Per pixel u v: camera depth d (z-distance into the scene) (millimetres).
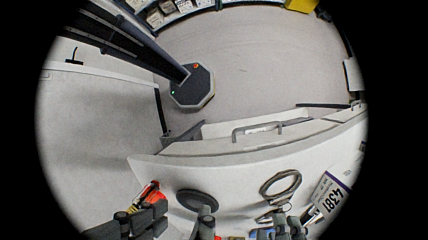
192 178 126
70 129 181
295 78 647
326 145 56
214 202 115
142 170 166
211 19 763
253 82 817
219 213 131
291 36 519
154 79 1128
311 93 595
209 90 712
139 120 763
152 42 271
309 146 73
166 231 251
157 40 1012
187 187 134
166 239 201
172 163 141
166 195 162
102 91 408
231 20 705
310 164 69
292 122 492
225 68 870
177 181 137
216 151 188
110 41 136
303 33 421
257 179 98
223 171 109
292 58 603
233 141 209
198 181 124
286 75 681
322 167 59
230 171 107
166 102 1131
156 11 588
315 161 65
